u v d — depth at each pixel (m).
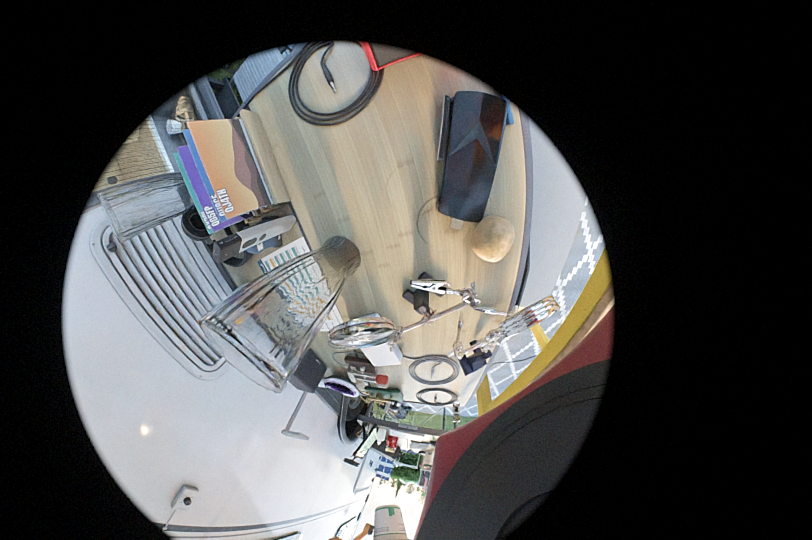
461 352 0.163
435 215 0.148
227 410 0.403
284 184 0.187
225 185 0.136
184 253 0.306
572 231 0.210
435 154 0.106
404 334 0.287
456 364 0.275
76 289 0.103
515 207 0.098
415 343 0.290
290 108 0.109
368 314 0.291
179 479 0.222
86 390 0.107
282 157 0.159
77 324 0.107
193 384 0.329
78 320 0.109
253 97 0.099
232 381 0.434
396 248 0.195
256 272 0.341
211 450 0.328
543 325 0.606
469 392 0.316
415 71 0.053
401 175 0.135
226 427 0.388
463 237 0.148
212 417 0.358
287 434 0.419
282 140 0.142
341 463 1.004
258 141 0.133
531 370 0.197
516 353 0.816
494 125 0.056
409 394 0.426
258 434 0.484
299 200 0.198
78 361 0.103
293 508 0.544
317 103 0.100
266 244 0.225
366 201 0.170
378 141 0.117
